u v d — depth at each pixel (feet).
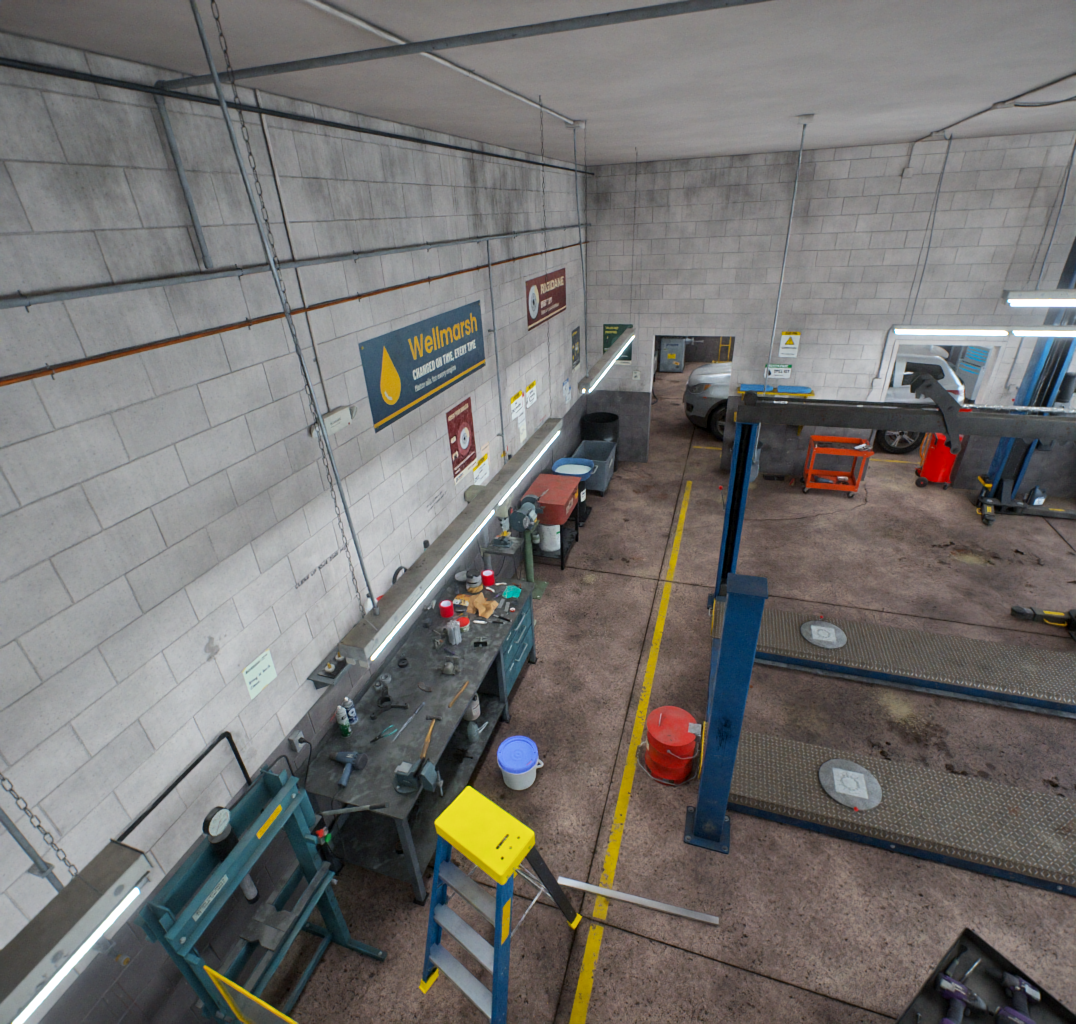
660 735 13.298
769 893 11.552
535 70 8.072
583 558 23.019
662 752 13.338
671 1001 10.051
